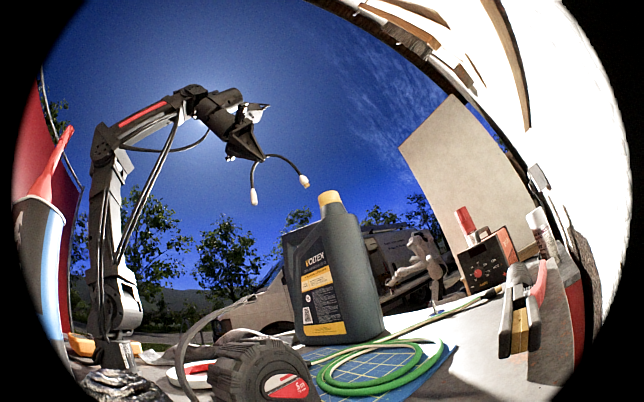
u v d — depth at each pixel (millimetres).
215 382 70
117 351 96
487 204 832
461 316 189
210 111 363
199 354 248
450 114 1004
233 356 84
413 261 2599
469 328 142
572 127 86
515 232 682
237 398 62
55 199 391
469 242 771
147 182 210
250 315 2225
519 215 670
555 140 157
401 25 245
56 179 396
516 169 3973
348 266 317
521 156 661
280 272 2808
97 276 110
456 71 278
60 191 443
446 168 1051
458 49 246
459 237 962
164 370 162
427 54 239
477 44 154
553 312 58
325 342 297
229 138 381
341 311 294
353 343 270
